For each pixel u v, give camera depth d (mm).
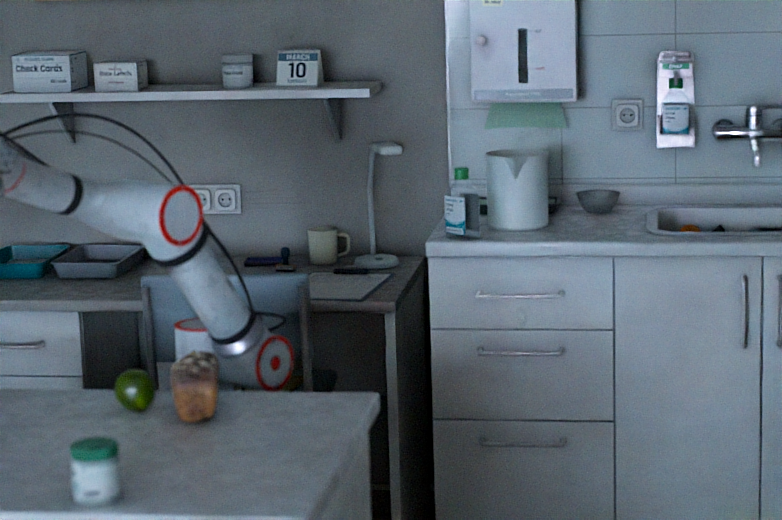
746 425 4351
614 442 4429
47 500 2783
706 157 4749
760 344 4308
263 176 4949
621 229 4444
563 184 4820
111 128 4988
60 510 2734
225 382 3726
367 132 4882
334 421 3159
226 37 4889
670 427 4380
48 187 3359
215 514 2694
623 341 4356
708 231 4672
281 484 2824
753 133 4645
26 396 3385
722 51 4690
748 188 4743
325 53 4857
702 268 4293
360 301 4384
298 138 4914
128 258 4817
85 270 4740
